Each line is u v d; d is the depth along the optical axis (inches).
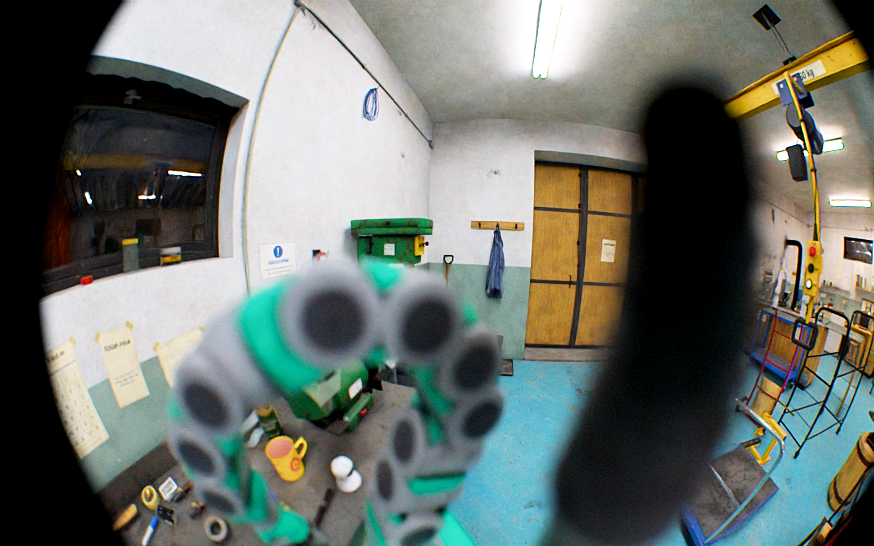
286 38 18.14
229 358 3.67
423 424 8.99
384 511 8.10
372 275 6.25
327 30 25.80
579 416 2.68
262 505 4.01
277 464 12.69
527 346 124.86
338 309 5.44
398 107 64.16
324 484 14.78
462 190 102.57
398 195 73.50
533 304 121.34
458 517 34.80
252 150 20.67
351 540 9.87
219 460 2.82
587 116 83.20
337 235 45.09
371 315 6.09
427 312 6.99
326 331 5.28
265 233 26.49
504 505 38.19
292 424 21.30
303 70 25.20
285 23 16.03
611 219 109.66
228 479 2.96
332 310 5.34
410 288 6.68
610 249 111.92
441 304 7.27
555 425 65.19
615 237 110.67
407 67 57.90
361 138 48.64
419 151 87.42
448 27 41.71
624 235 2.14
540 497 39.68
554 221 113.91
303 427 21.53
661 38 29.79
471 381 8.51
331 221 42.66
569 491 2.12
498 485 44.07
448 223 105.54
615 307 2.29
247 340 4.10
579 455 2.15
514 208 100.89
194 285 14.44
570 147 93.46
